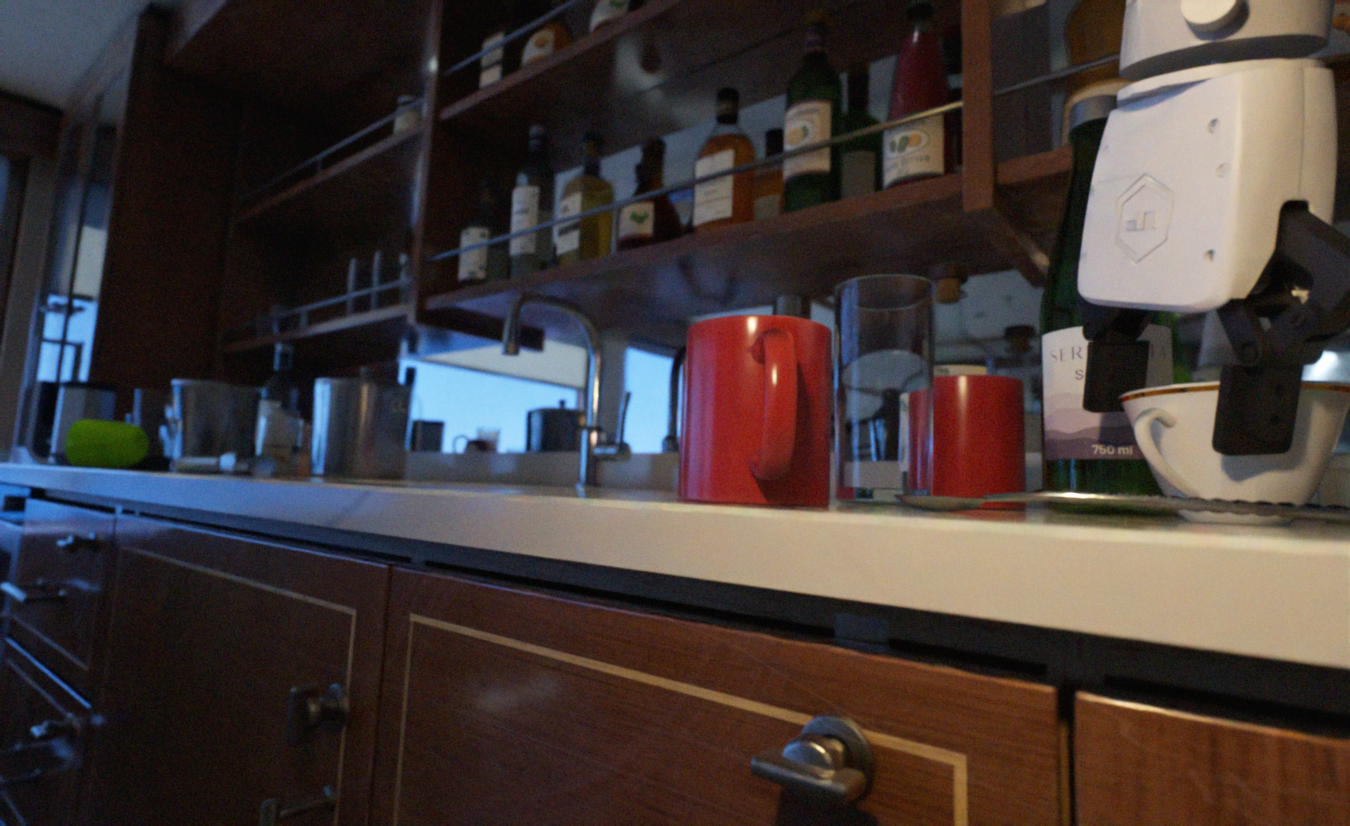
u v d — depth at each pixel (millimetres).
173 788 645
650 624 328
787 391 314
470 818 389
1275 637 179
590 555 329
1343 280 261
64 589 949
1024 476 515
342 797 470
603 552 324
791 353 321
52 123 2390
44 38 2021
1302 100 280
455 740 405
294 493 522
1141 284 333
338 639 497
